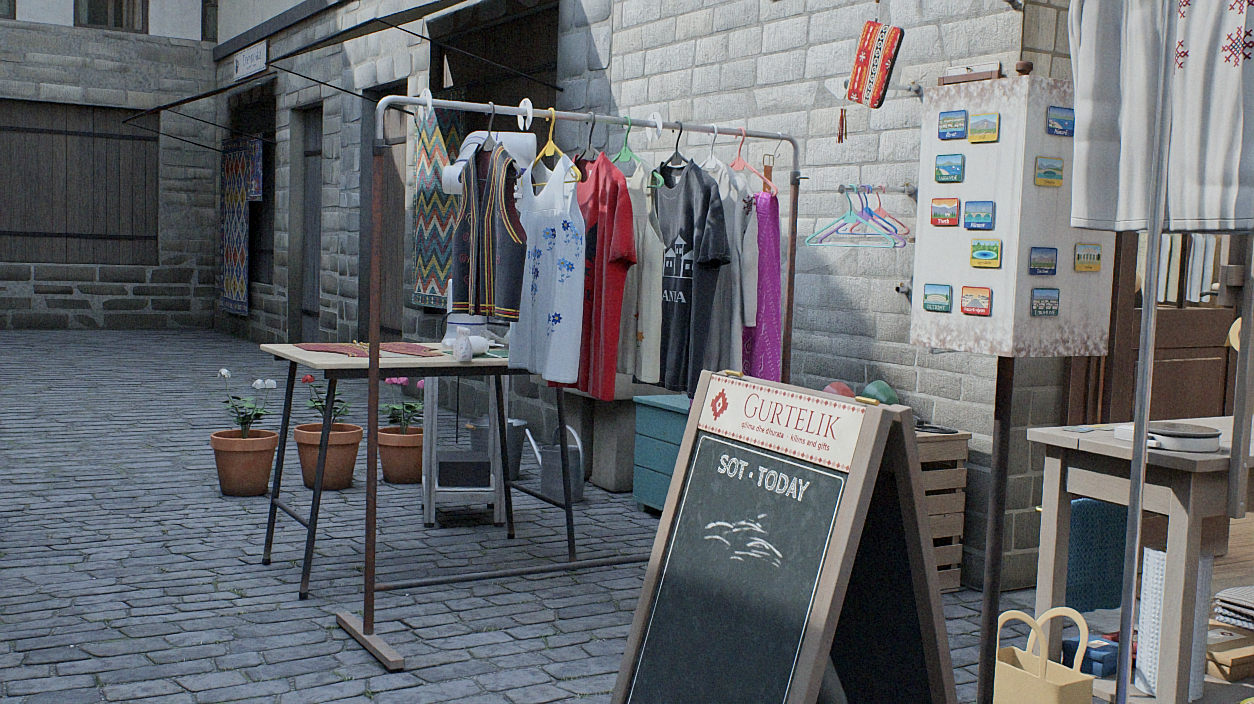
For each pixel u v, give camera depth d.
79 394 8.357
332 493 5.456
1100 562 2.966
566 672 3.293
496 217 3.436
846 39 4.810
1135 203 1.950
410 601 3.882
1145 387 1.847
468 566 4.342
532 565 4.375
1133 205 1.954
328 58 10.424
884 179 4.630
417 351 4.176
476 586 4.090
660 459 5.154
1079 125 2.032
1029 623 2.629
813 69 4.979
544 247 3.529
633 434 5.703
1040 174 2.234
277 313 11.832
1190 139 1.870
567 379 3.493
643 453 5.270
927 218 2.420
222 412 7.780
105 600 3.774
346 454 5.509
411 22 8.761
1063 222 2.281
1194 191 1.865
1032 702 2.626
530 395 7.190
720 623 2.122
